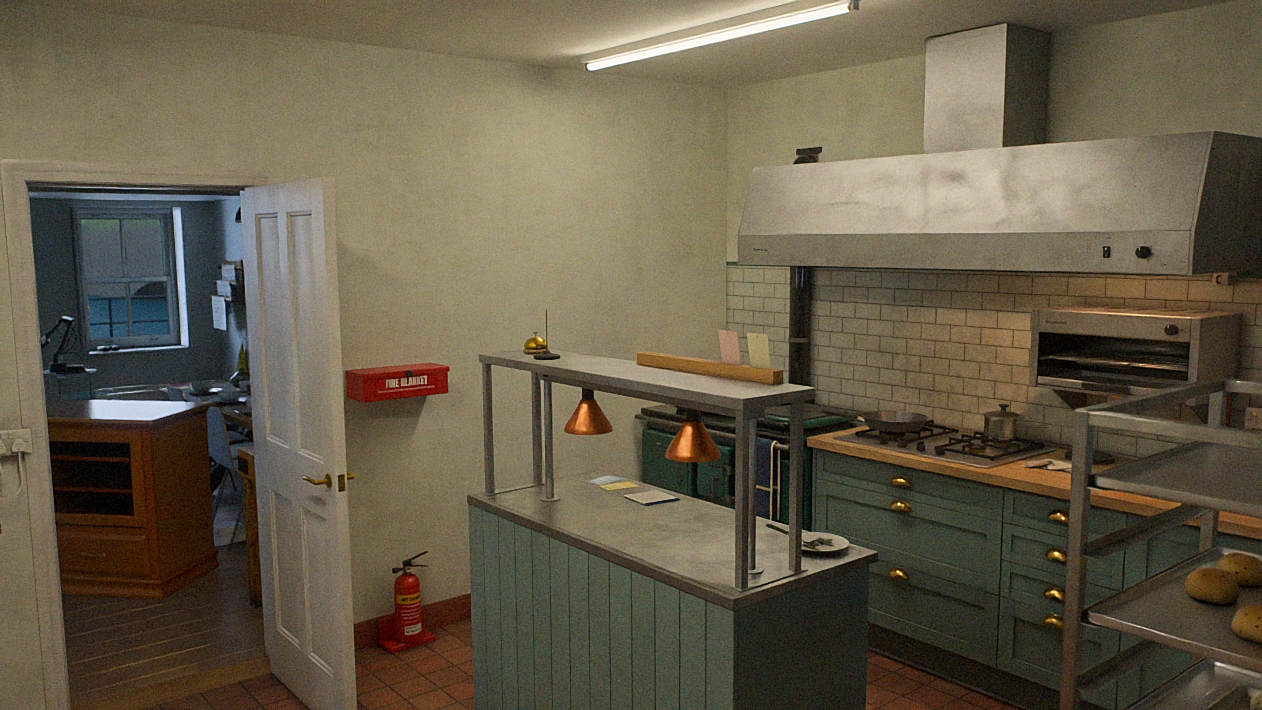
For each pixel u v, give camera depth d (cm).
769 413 471.2
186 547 520.8
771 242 447.7
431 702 385.2
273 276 372.9
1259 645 157.5
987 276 430.1
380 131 421.1
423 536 451.8
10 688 353.3
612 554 279.6
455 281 450.1
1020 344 420.7
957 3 348.4
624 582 276.9
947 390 450.5
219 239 921.7
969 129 394.6
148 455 491.0
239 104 384.1
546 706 314.6
